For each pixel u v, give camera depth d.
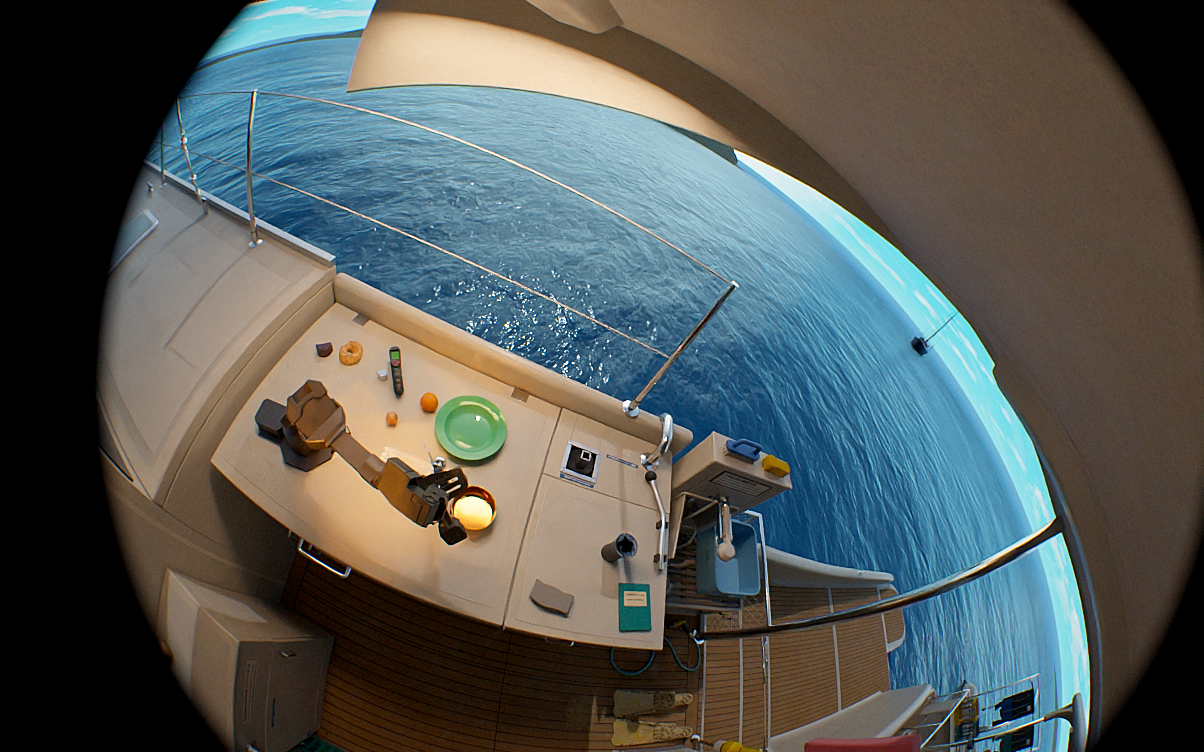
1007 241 0.169
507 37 0.383
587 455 1.066
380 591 1.015
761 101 0.461
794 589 3.309
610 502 1.040
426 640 1.008
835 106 0.256
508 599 0.705
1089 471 0.184
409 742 0.599
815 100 0.282
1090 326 0.100
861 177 0.461
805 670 2.616
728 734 1.499
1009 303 0.259
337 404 0.426
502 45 0.396
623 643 0.761
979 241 0.231
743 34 0.211
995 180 0.123
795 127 0.485
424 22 0.297
